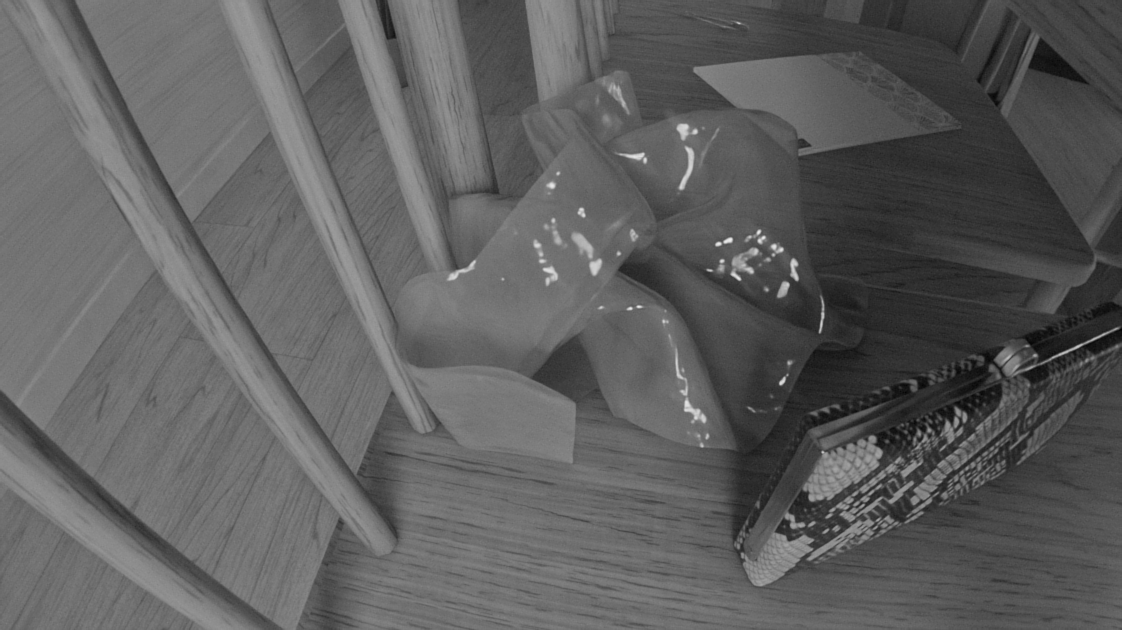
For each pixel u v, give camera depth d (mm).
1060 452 284
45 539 697
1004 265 405
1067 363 202
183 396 866
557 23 358
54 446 111
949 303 360
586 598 247
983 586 239
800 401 312
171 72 1006
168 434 821
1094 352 206
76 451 793
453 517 271
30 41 103
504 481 283
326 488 220
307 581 692
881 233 414
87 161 852
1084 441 288
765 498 222
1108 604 227
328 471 214
